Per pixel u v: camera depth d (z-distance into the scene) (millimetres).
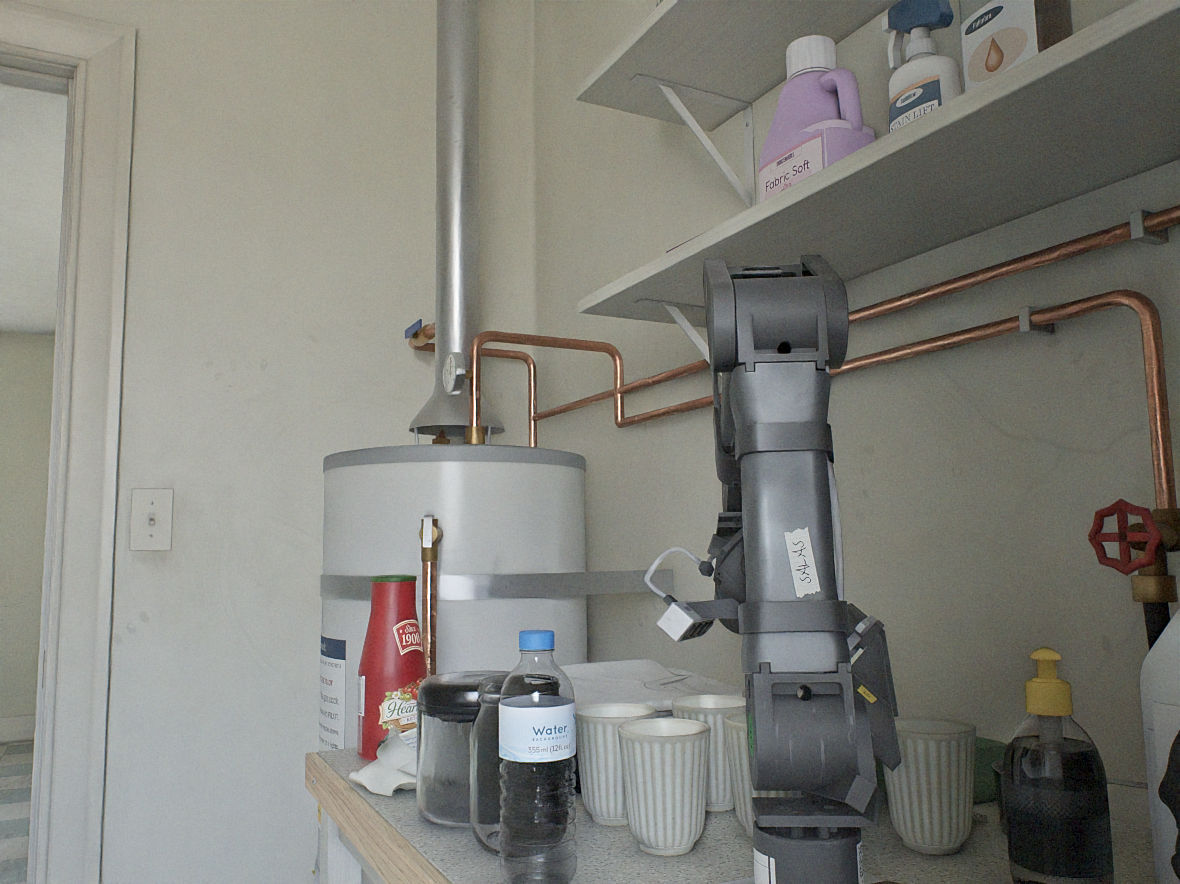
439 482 1389
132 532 1675
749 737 566
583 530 1566
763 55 1269
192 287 1773
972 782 710
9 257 4351
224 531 1752
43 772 1566
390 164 1988
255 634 1758
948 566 1045
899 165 836
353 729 1387
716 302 593
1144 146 804
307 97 1918
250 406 1799
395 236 1975
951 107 753
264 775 1739
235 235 1821
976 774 833
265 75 1882
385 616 1065
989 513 999
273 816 1739
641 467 1660
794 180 1110
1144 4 613
